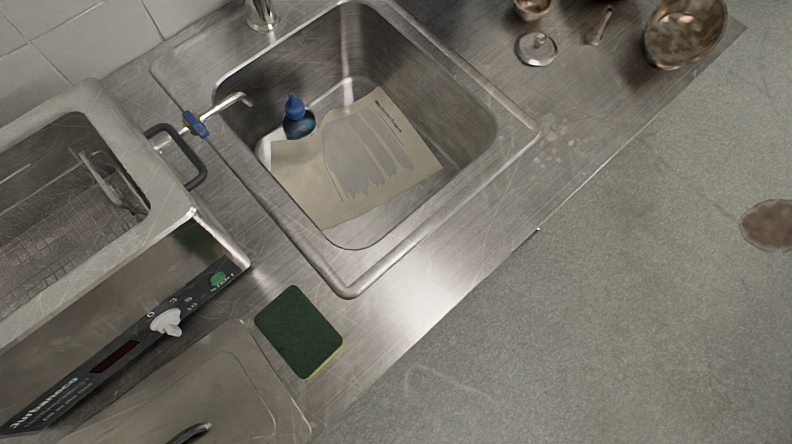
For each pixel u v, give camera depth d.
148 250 0.374
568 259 1.514
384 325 0.545
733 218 1.576
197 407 0.501
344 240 0.762
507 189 0.612
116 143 0.403
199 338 0.537
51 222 0.485
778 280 1.498
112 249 0.368
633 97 0.669
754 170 1.644
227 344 0.527
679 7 0.721
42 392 0.426
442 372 1.380
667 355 1.407
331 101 0.861
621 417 1.342
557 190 0.613
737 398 1.365
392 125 0.843
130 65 0.677
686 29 0.713
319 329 0.511
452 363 1.390
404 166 0.812
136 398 0.505
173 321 0.483
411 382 1.369
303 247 0.575
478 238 0.586
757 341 1.426
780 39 1.865
